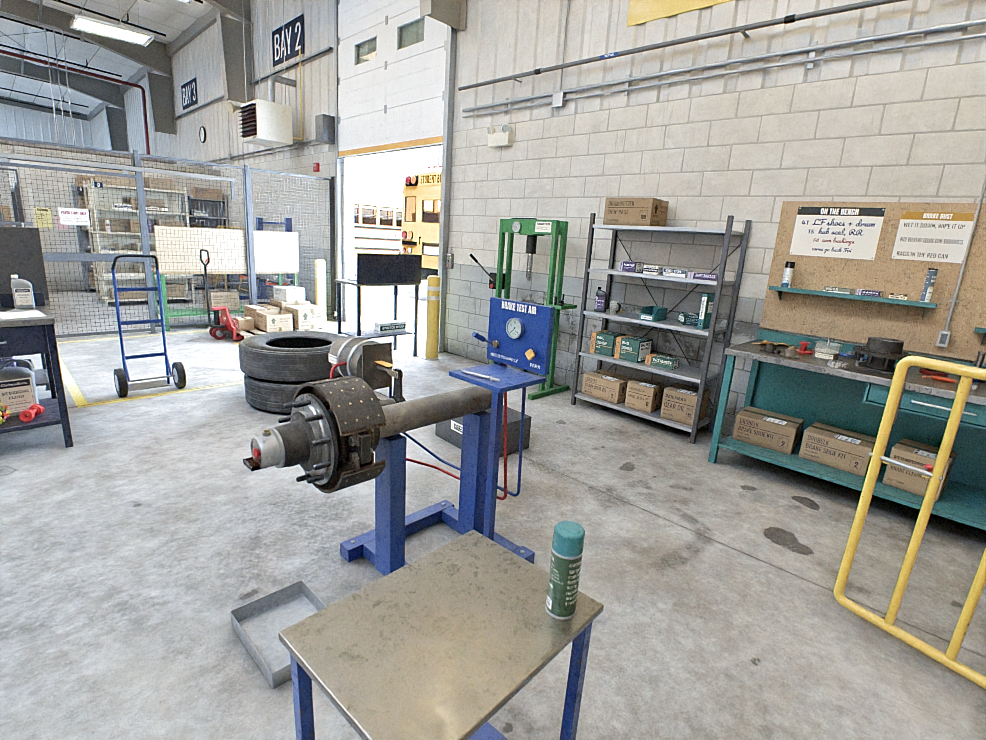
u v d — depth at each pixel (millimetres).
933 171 3224
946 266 3231
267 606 2056
